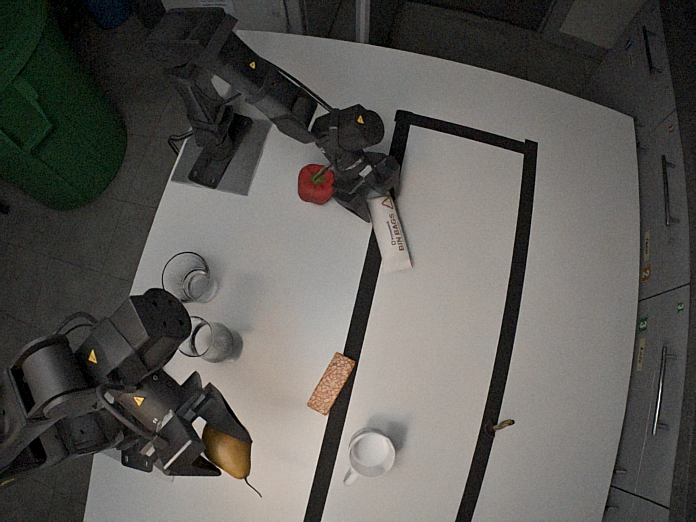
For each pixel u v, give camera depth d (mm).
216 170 925
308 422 811
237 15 1481
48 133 1276
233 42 583
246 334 855
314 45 1039
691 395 680
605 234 902
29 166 1319
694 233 773
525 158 950
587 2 1656
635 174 943
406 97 993
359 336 853
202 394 424
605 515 878
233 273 887
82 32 2078
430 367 836
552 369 829
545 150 956
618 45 1301
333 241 903
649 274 994
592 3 1650
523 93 999
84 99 1400
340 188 801
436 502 766
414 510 763
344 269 887
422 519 757
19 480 434
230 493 772
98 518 747
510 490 767
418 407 816
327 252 897
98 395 333
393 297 872
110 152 1687
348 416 813
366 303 869
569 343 842
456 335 851
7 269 1695
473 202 922
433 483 776
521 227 907
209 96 728
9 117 1073
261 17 1479
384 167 751
